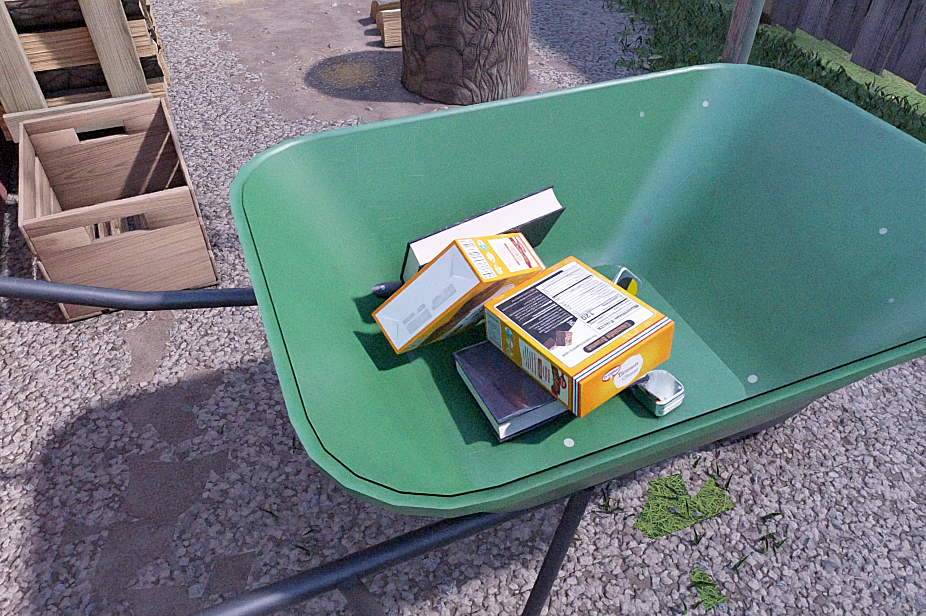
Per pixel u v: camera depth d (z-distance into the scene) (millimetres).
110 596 1046
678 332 993
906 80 2284
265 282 701
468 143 988
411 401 869
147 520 1139
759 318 954
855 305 882
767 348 930
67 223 1347
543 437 853
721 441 1271
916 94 2359
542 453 835
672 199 1104
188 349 1429
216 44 2616
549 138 1030
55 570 1072
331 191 936
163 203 1405
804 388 595
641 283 1013
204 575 1070
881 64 2349
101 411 1309
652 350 827
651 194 1110
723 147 1088
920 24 2193
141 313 1510
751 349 940
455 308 796
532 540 1121
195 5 2931
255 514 1147
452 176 994
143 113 1709
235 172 1943
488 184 1017
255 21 2794
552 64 2512
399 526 1136
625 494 1183
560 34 2732
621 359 793
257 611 607
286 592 620
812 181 984
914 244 867
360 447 628
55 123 1638
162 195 1394
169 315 1505
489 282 780
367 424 691
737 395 906
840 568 1089
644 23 2826
